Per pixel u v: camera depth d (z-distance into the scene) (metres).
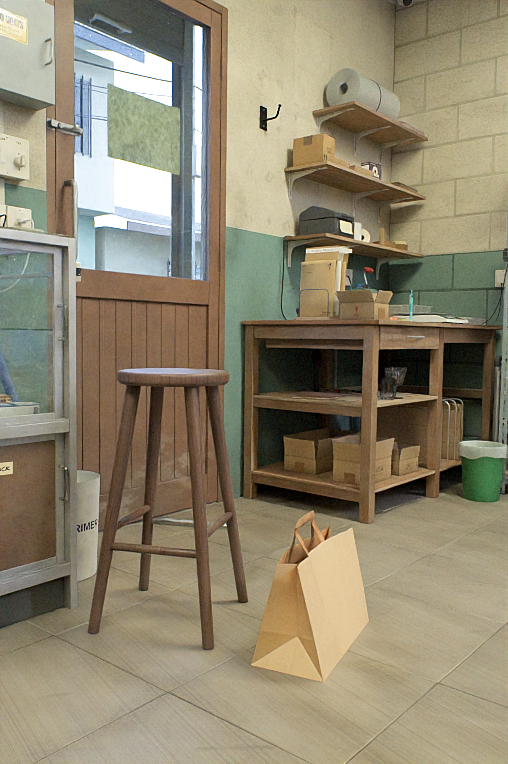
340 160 3.249
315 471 2.981
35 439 1.731
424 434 3.311
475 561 2.253
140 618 1.764
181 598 1.902
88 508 2.019
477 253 3.684
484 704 1.370
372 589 1.990
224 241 2.936
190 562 2.205
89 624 1.669
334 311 2.808
